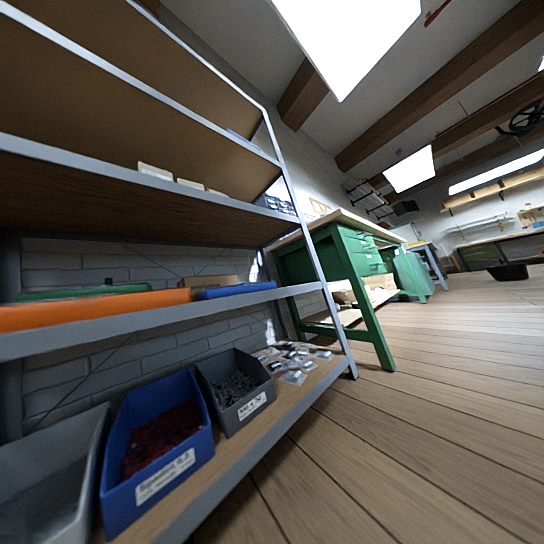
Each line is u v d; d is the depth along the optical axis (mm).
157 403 418
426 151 2272
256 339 806
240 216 570
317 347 692
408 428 365
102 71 366
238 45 1450
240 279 859
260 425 339
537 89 2157
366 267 732
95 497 235
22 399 376
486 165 3765
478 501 240
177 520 214
